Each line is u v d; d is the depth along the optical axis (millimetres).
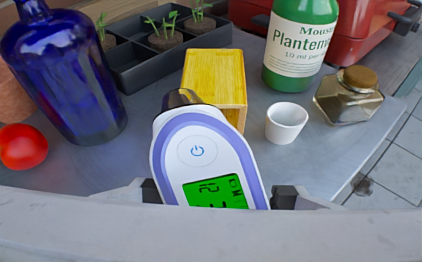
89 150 327
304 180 305
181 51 393
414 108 1528
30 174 303
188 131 127
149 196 131
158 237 75
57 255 62
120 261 62
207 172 126
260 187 132
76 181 300
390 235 77
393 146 1344
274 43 327
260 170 313
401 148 1336
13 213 77
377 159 1296
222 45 450
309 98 385
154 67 378
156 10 469
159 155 126
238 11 580
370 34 476
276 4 286
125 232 76
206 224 84
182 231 79
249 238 77
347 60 512
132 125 352
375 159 1295
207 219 88
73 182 299
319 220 89
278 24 300
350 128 352
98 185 298
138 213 88
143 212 89
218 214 91
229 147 127
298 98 384
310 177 307
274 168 315
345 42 477
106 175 306
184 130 127
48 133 343
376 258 66
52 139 337
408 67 599
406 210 96
